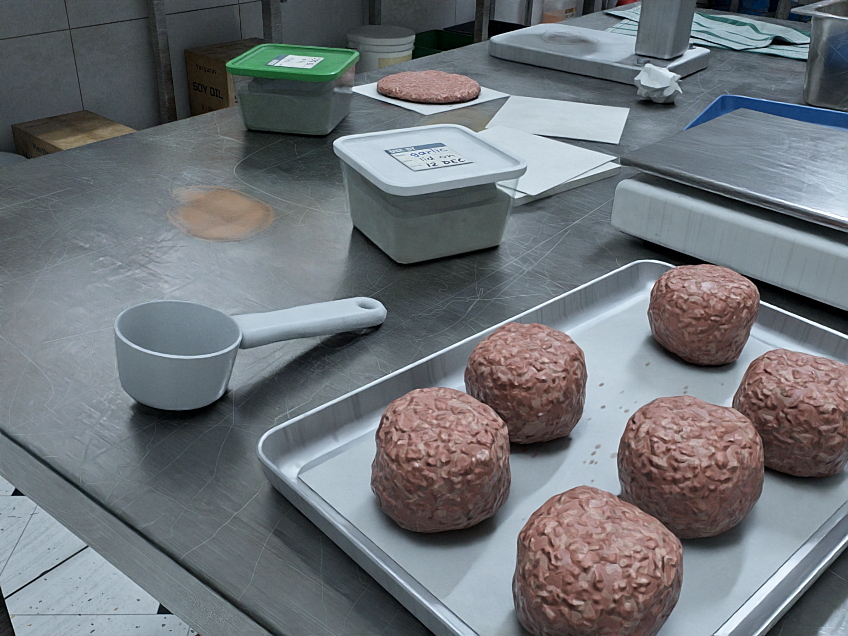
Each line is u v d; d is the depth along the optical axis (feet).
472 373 1.250
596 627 0.877
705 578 1.062
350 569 1.072
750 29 4.233
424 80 3.069
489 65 3.486
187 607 1.114
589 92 3.161
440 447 1.039
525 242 1.962
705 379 1.460
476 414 1.102
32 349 1.495
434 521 1.064
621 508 0.957
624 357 1.514
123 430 1.303
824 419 1.158
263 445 1.188
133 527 1.130
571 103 3.008
